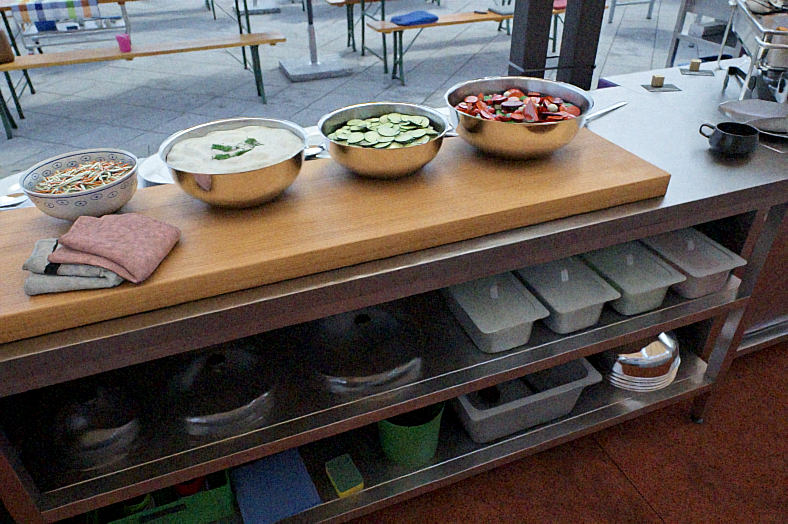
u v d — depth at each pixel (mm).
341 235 1018
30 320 862
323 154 1427
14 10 3883
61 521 1356
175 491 1345
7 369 846
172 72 5233
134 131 4013
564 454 1722
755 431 1781
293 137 1156
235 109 4365
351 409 1215
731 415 1835
